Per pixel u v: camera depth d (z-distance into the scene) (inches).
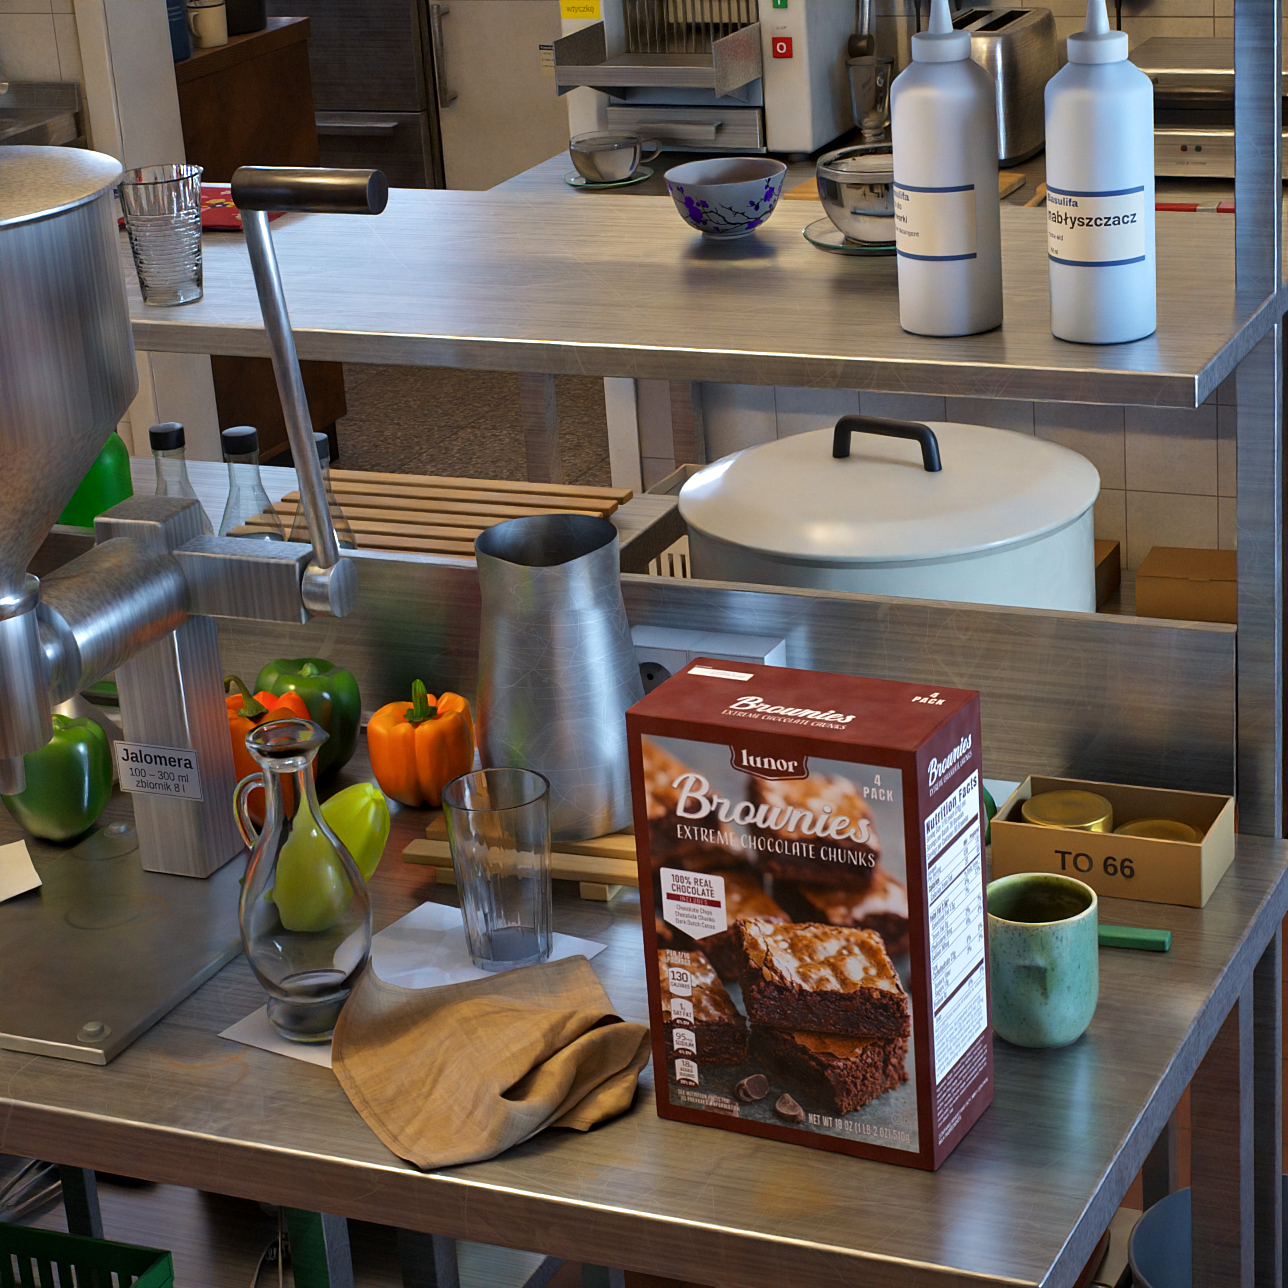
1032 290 88.55
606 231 99.26
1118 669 92.55
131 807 100.60
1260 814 92.27
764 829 74.57
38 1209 129.95
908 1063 74.92
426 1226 77.94
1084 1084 79.22
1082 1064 80.20
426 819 97.97
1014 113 174.69
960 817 74.69
